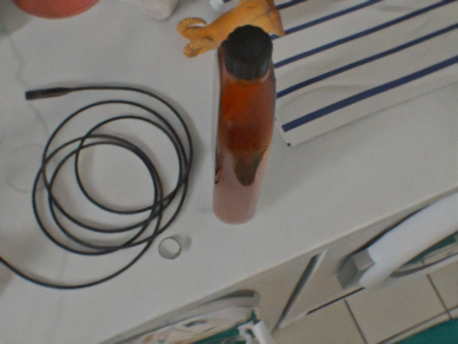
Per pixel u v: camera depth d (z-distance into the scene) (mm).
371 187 635
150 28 694
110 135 642
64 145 636
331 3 707
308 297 1240
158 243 607
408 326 1495
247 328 943
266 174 636
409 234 962
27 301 583
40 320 577
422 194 634
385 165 644
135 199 622
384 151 650
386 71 677
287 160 643
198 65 679
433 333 1479
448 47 691
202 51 664
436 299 1520
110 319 580
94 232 609
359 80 672
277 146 648
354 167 642
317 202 627
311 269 1049
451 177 642
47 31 688
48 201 615
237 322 906
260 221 618
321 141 651
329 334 1482
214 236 611
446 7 710
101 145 642
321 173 639
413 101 672
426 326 1496
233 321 898
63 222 611
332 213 624
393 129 659
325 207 626
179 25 662
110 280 592
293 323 1488
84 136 637
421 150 652
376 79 673
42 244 603
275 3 703
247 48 436
